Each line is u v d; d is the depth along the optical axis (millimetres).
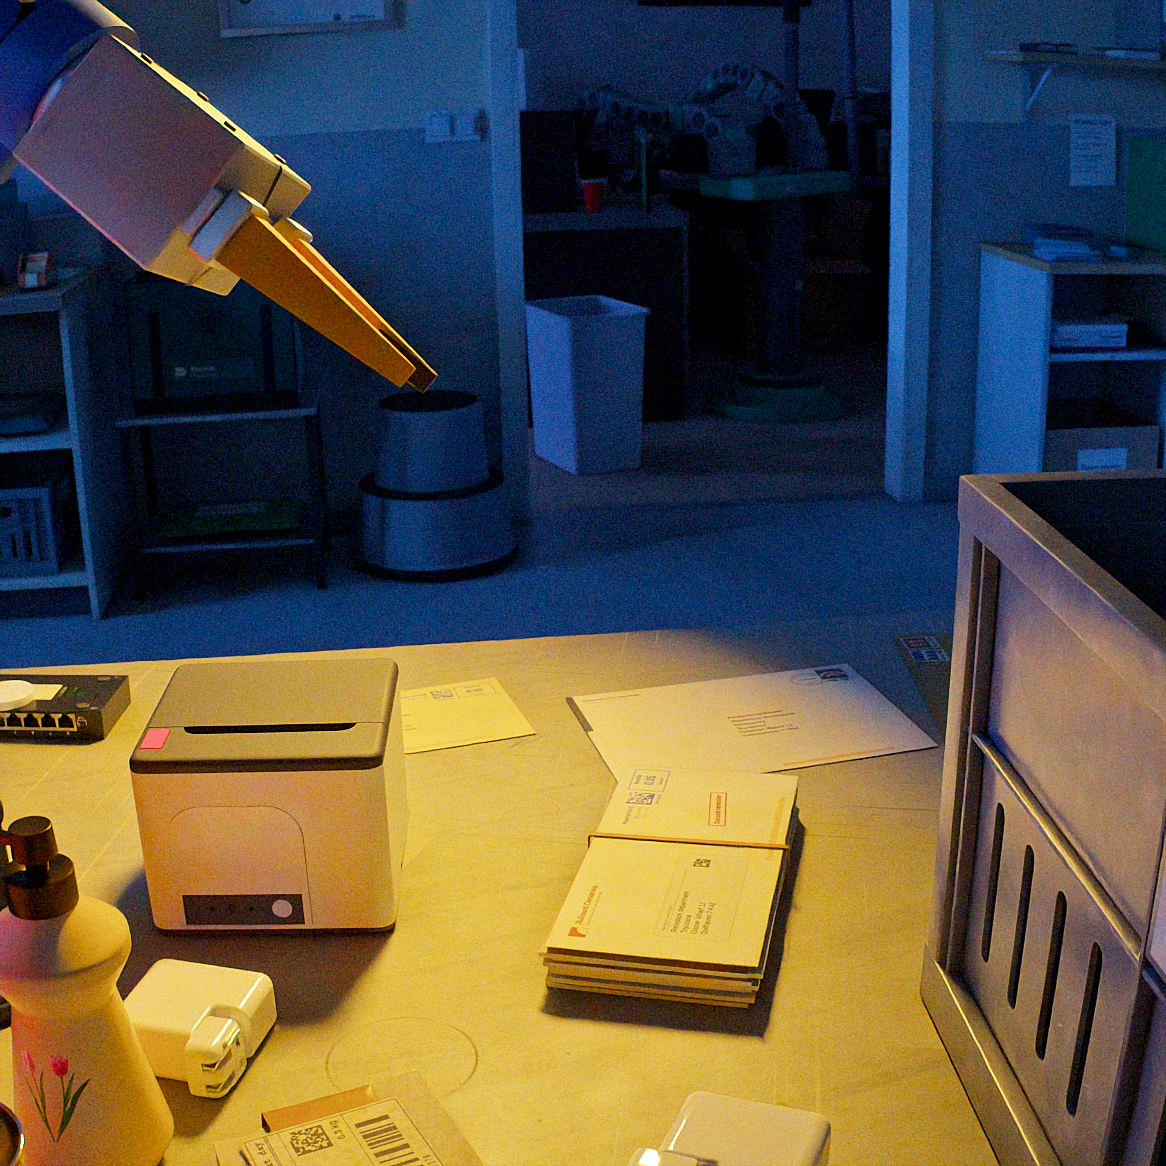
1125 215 4208
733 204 7555
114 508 3869
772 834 882
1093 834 557
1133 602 513
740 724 1093
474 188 3972
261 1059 726
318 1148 581
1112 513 673
